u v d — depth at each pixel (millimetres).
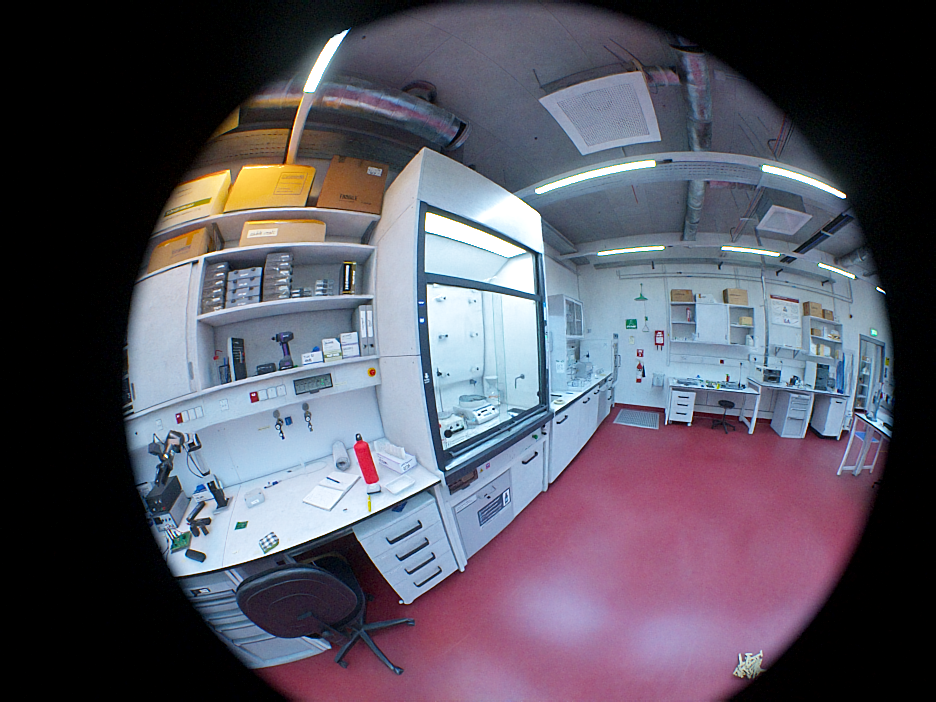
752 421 2103
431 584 924
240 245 365
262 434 727
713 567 697
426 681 299
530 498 1889
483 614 818
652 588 786
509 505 1601
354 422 1266
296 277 873
